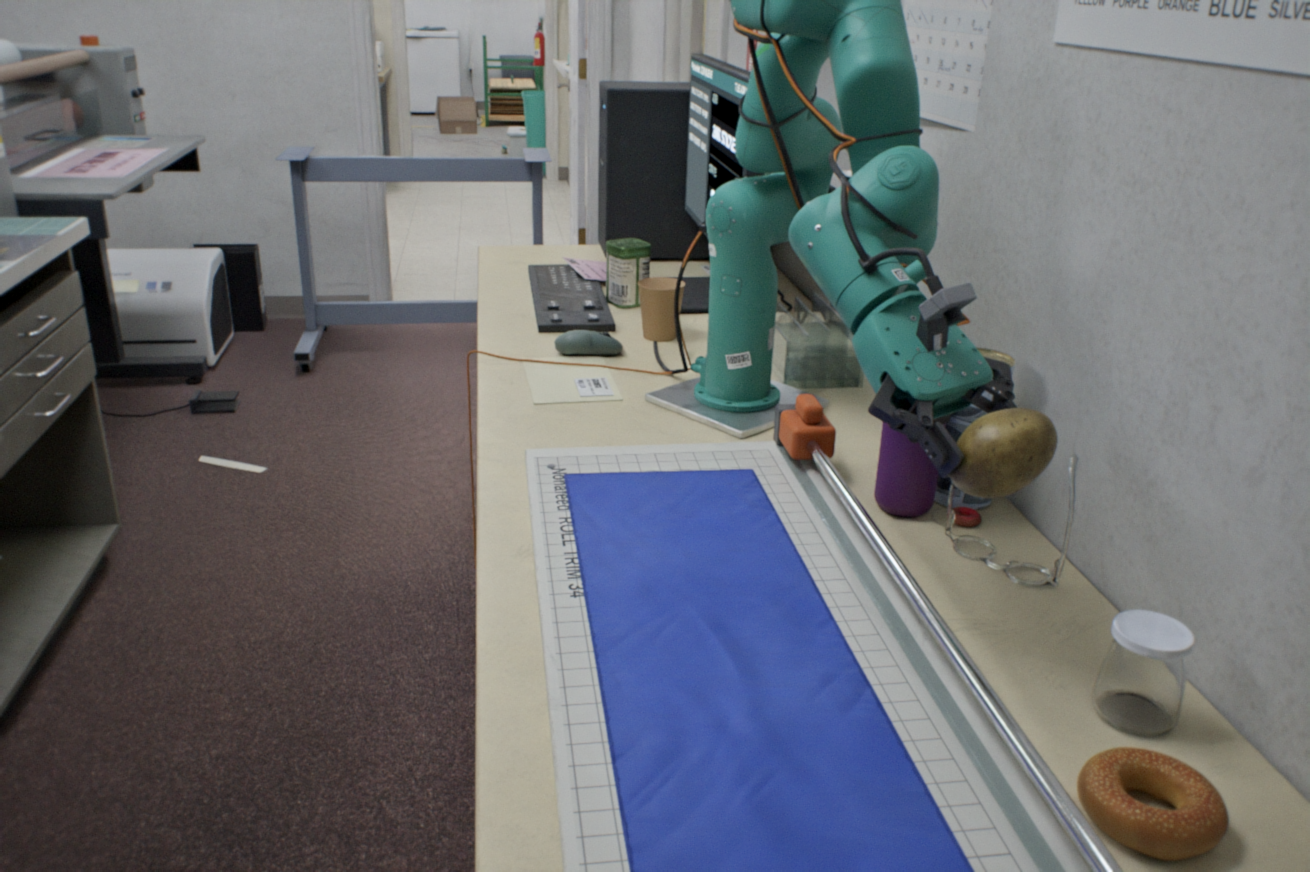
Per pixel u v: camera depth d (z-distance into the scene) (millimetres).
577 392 1613
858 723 886
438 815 2059
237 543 2997
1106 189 1106
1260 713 905
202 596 2742
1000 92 1325
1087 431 1155
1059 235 1199
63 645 2531
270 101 4550
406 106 7943
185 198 4652
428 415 3889
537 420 1514
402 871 1929
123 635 2575
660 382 1668
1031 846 767
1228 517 937
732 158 1845
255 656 2512
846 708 904
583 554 1130
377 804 2081
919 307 972
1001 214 1333
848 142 1137
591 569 1102
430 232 6562
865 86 1114
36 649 2344
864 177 1047
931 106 1509
